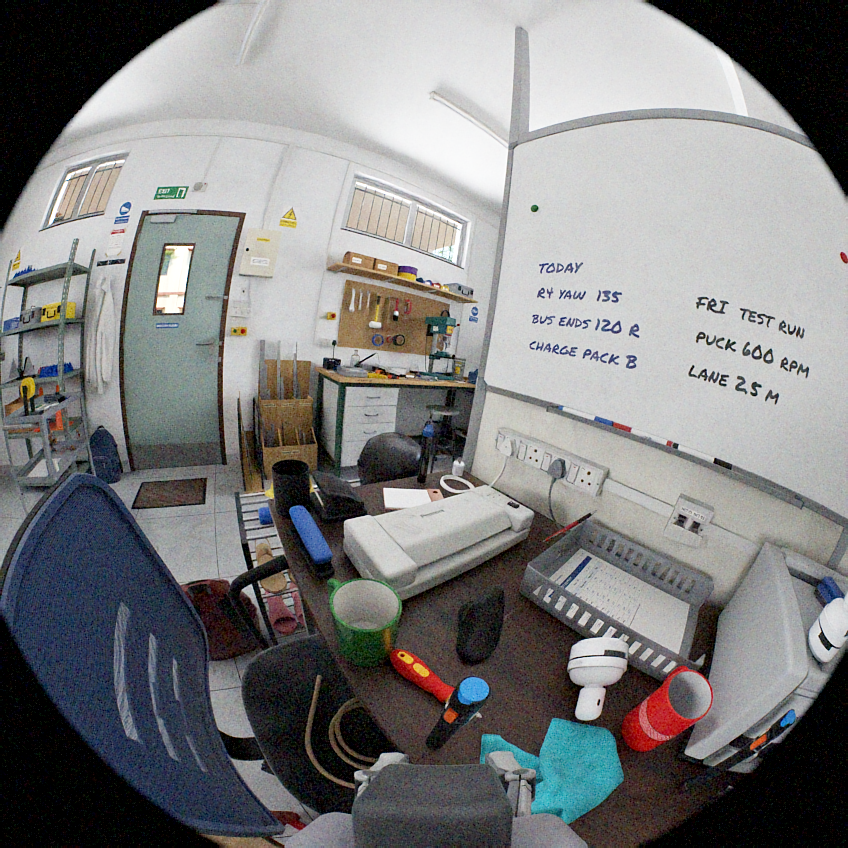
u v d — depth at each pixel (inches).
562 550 20.38
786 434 9.48
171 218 45.10
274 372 83.57
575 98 33.40
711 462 13.53
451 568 17.11
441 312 116.27
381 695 9.01
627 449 21.28
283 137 54.86
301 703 14.00
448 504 22.33
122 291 43.60
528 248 26.79
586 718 6.93
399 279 92.47
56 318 23.05
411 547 16.52
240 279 68.19
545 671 10.70
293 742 10.22
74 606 2.84
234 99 30.68
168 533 44.02
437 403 131.99
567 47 16.41
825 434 6.12
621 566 19.29
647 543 19.31
